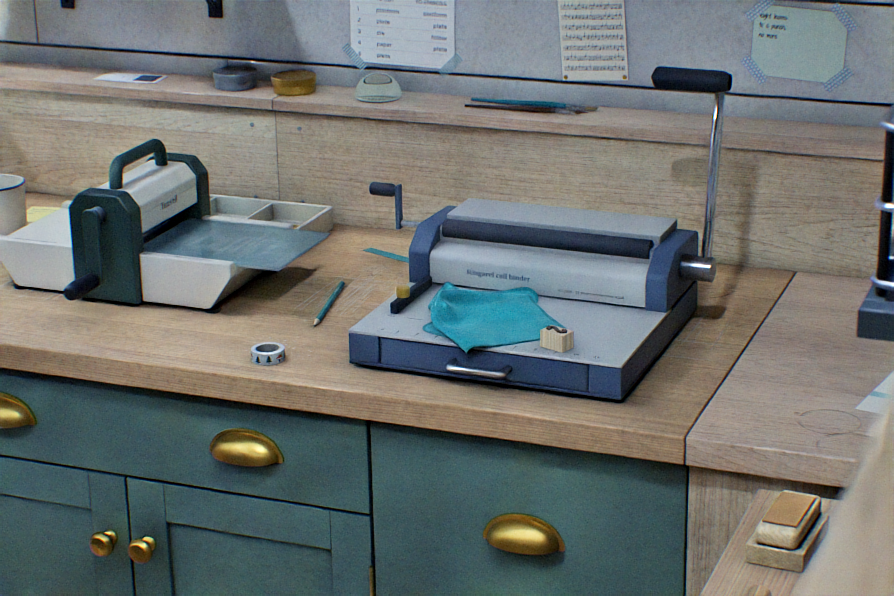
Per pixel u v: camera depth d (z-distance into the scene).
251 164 2.927
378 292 2.608
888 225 1.308
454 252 2.466
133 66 3.066
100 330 2.487
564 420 2.185
